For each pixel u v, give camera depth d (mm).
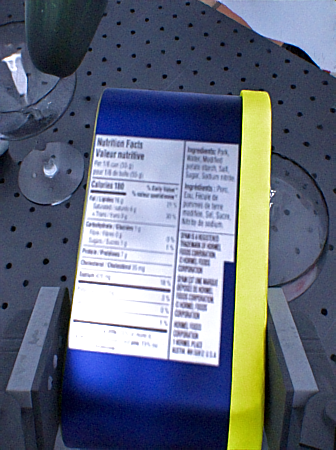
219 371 119
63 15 181
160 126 138
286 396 103
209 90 569
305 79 566
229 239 128
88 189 134
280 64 580
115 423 120
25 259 483
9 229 500
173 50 603
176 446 120
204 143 136
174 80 580
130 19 635
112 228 131
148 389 119
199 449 120
